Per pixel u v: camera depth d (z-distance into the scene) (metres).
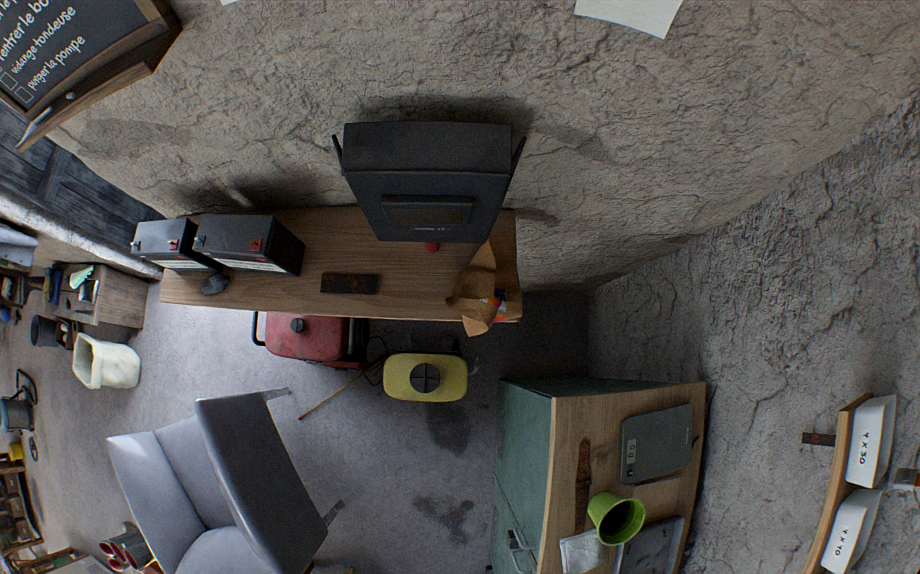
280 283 0.665
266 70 0.320
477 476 1.422
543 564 0.563
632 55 0.282
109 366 1.213
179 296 0.654
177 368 1.506
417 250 0.683
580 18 0.247
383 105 0.408
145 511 0.700
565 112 0.402
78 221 0.890
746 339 0.565
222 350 1.543
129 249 1.293
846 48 0.112
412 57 0.317
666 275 0.942
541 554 0.578
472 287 0.619
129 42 0.184
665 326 0.936
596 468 0.622
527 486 0.821
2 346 1.389
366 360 1.527
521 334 1.586
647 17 0.214
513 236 0.665
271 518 0.810
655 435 0.620
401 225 0.544
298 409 1.485
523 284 1.431
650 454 0.609
